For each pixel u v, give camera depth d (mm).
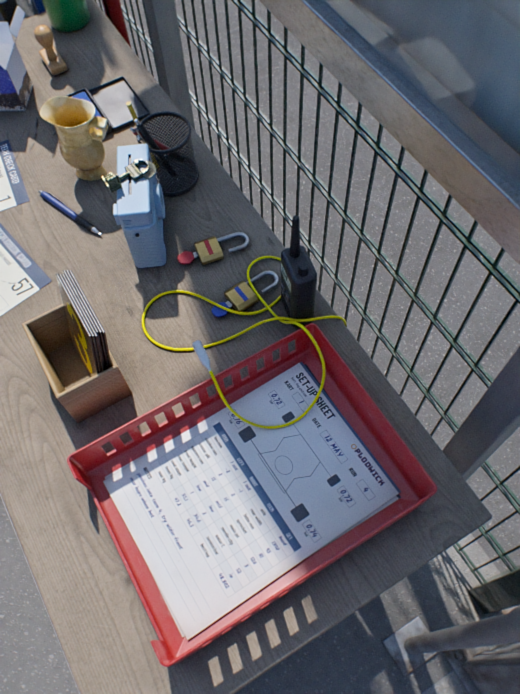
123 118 1060
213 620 684
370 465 760
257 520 733
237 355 844
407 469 734
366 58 537
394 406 802
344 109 927
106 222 959
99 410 809
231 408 767
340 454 767
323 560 713
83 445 791
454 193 515
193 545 722
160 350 852
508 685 1118
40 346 811
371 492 744
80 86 1105
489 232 499
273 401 803
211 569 709
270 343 851
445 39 525
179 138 1038
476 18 485
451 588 1421
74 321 749
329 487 749
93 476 768
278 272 905
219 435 784
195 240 937
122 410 812
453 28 511
